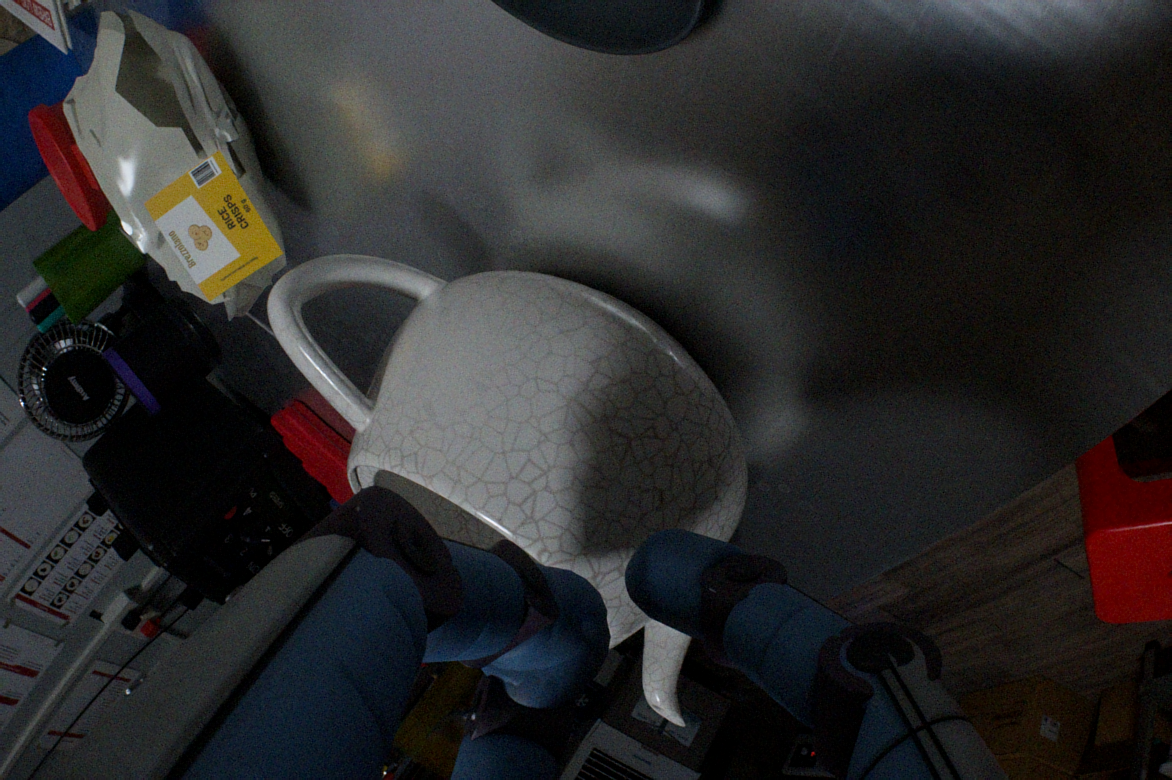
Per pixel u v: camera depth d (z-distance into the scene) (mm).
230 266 206
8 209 453
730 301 154
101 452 525
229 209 196
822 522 199
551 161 152
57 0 192
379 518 58
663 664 193
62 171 245
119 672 949
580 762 2546
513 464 127
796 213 125
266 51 176
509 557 88
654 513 135
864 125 103
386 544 56
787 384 163
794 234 129
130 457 524
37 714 733
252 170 215
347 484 478
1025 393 120
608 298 151
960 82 86
